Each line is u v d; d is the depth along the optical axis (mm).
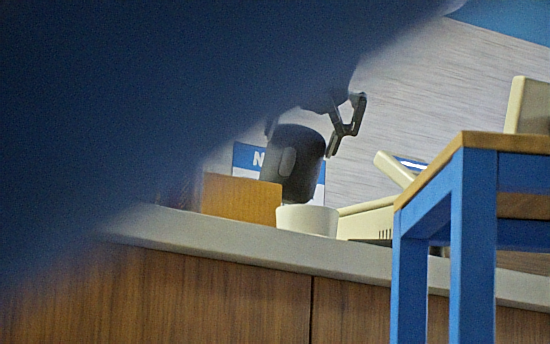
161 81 109
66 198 106
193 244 1565
